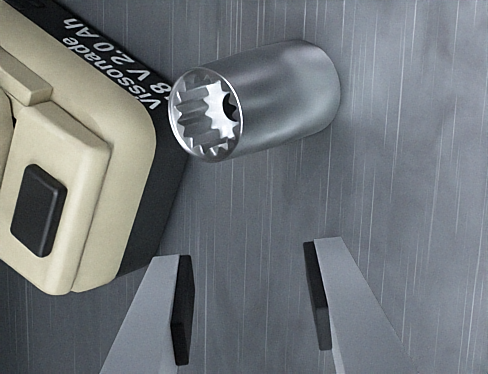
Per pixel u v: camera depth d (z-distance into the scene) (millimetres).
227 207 398
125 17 408
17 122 375
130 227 396
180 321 174
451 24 327
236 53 345
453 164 338
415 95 340
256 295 399
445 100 334
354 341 154
